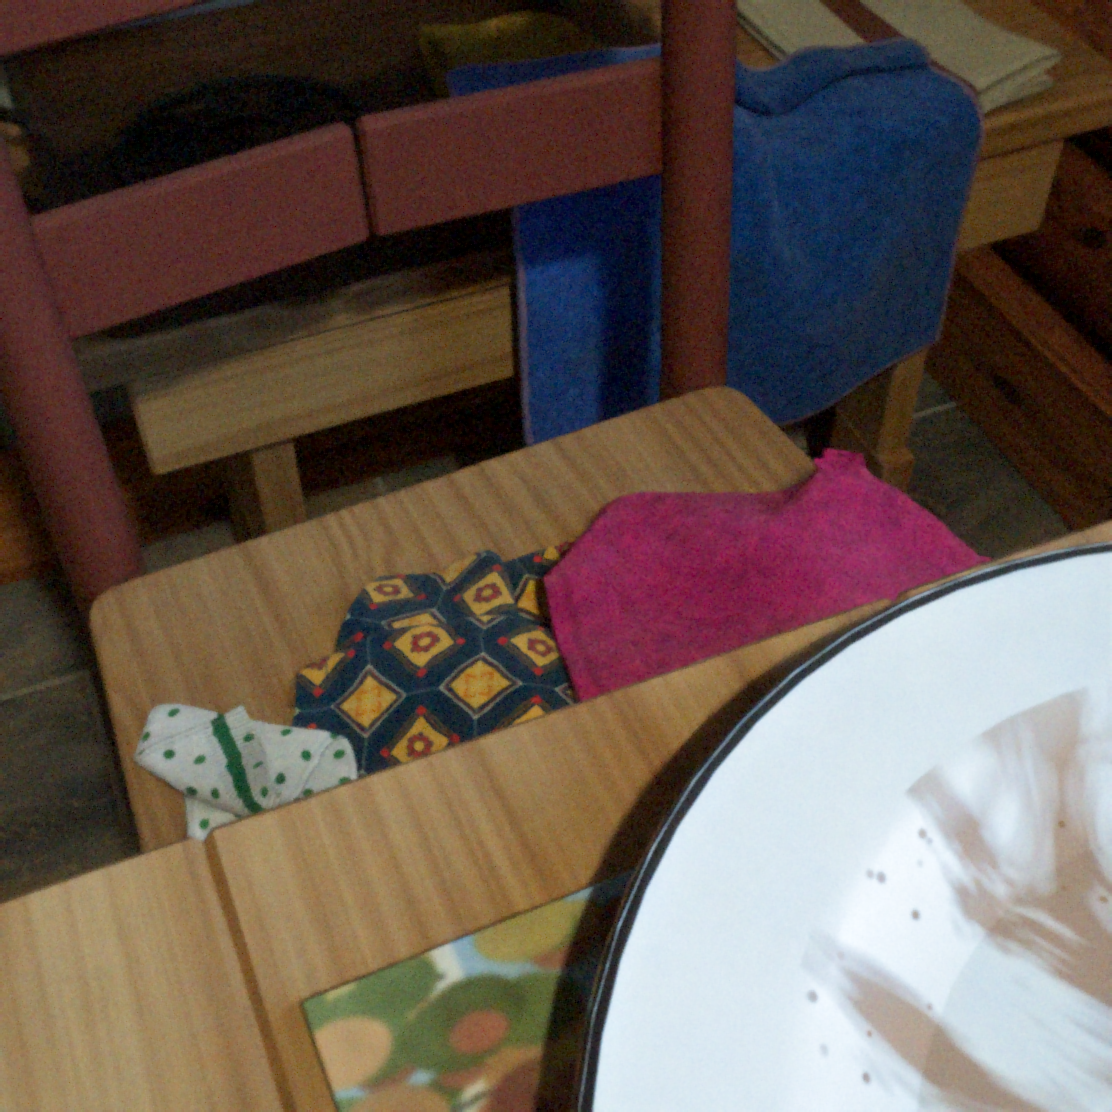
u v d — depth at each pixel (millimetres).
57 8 583
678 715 301
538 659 658
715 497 729
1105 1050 244
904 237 1036
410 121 688
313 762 637
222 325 876
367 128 683
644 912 241
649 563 704
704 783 257
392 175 702
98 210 640
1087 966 254
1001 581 289
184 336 871
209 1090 249
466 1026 251
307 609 717
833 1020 236
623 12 1036
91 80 1032
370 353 944
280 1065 252
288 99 1025
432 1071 245
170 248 666
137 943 267
